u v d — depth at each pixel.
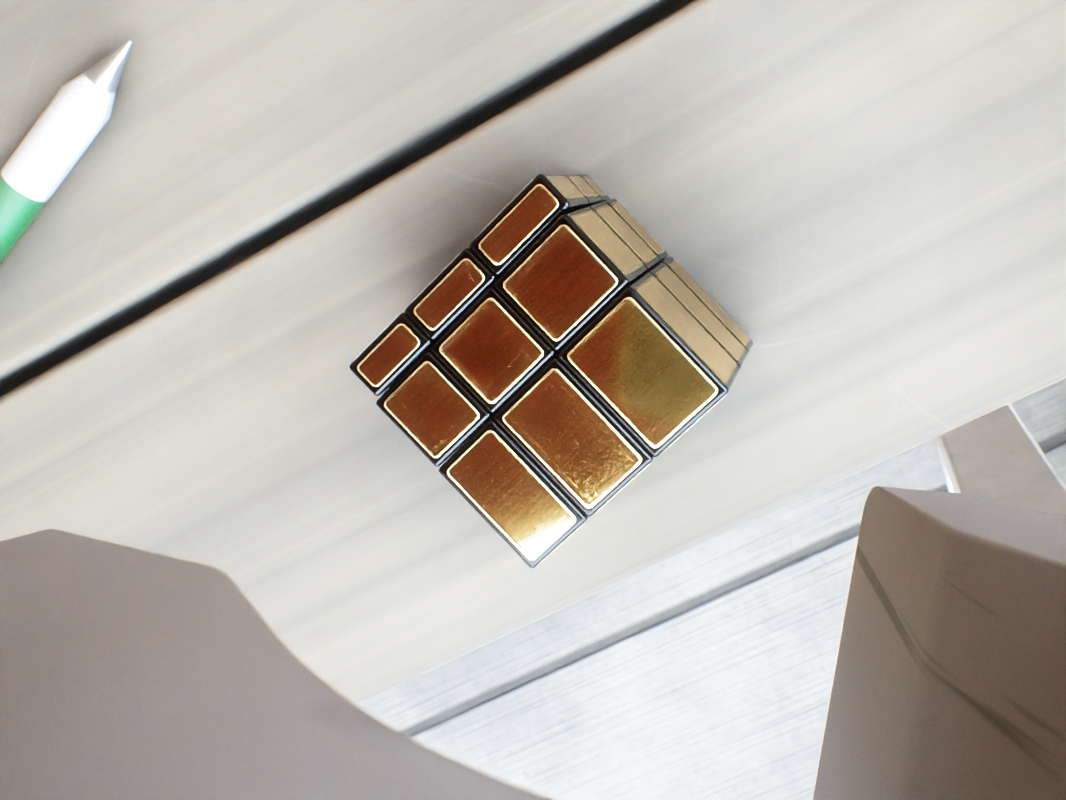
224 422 0.346
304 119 0.327
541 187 0.262
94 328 0.355
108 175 0.339
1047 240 0.302
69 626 0.084
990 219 0.303
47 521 0.361
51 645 0.081
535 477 0.273
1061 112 0.296
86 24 0.333
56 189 0.339
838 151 0.306
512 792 0.064
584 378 0.267
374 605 0.349
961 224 0.304
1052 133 0.297
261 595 0.354
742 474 0.324
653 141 0.313
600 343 0.264
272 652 0.078
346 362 0.337
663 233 0.317
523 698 1.284
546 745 1.289
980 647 0.113
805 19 0.302
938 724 0.119
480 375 0.271
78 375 0.351
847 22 0.301
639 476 0.329
